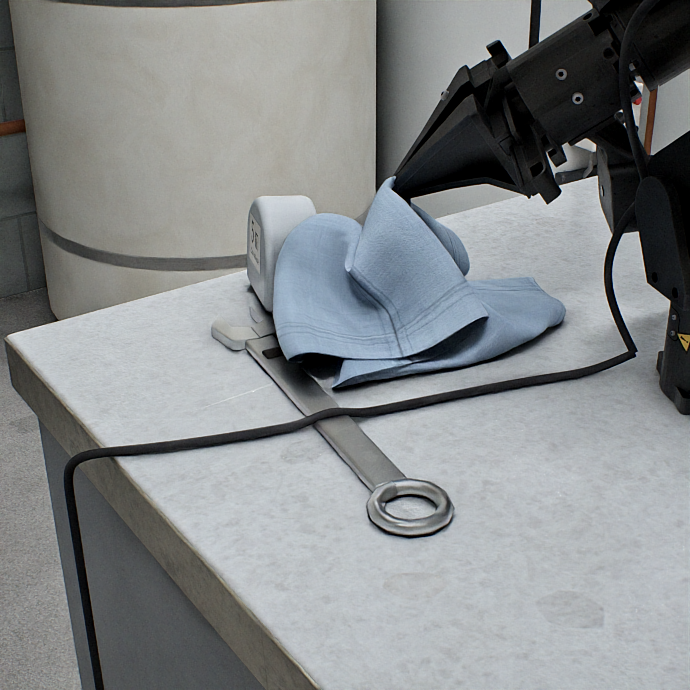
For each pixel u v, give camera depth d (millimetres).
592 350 672
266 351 655
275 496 544
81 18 2006
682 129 3115
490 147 628
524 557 502
